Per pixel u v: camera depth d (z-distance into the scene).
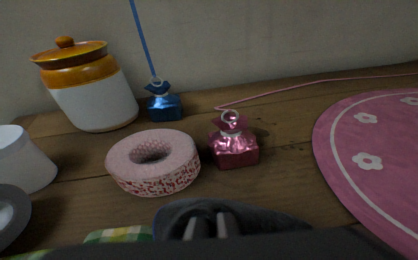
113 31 0.352
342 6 0.383
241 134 0.240
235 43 0.403
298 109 0.358
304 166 0.251
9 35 0.332
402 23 0.430
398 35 0.447
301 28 0.401
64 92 0.283
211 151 0.269
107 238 0.169
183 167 0.220
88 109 0.306
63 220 0.214
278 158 0.266
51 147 0.326
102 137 0.338
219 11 0.357
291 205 0.210
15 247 0.200
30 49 0.347
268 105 0.377
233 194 0.227
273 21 0.384
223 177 0.248
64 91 0.281
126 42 0.369
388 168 0.231
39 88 0.398
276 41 0.413
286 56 0.440
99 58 0.287
